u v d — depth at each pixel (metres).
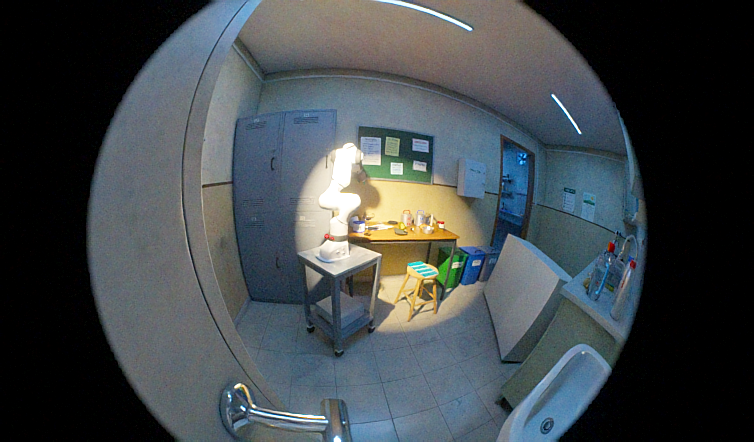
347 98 1.623
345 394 0.856
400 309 1.771
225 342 0.081
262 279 1.590
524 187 3.027
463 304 1.801
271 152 1.290
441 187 2.083
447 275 1.804
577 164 1.454
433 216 2.174
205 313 0.066
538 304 0.811
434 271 1.602
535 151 2.160
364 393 0.873
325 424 0.063
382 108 1.713
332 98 1.598
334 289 0.978
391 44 0.997
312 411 0.693
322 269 1.014
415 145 1.875
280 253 1.549
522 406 0.133
